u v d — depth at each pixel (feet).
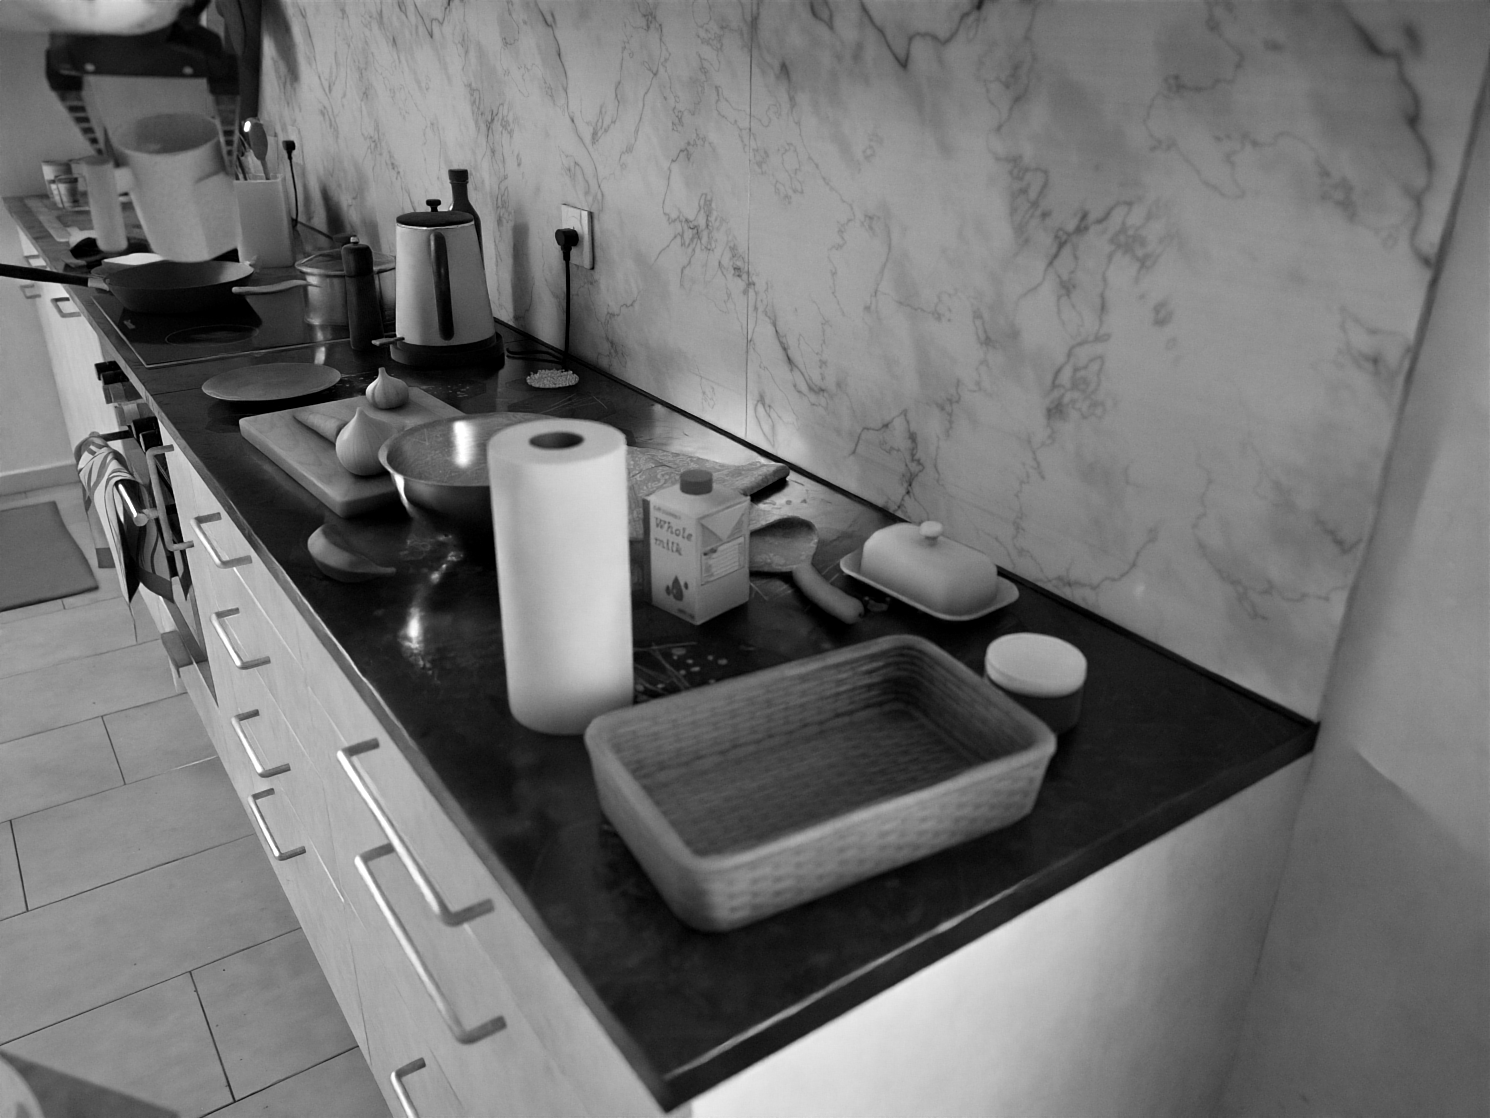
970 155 3.574
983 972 2.519
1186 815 2.811
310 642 4.040
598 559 2.797
